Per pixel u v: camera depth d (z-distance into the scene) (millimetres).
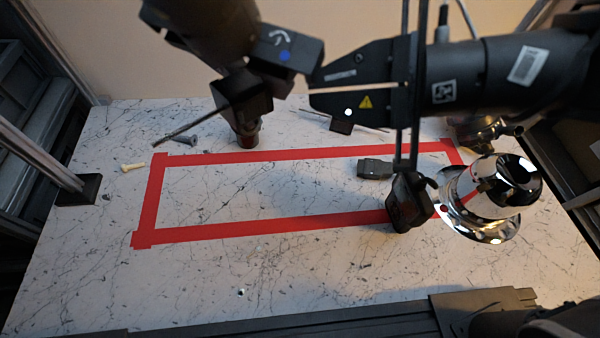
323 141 559
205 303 388
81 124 865
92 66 518
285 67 189
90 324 368
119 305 382
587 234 996
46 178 709
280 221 461
